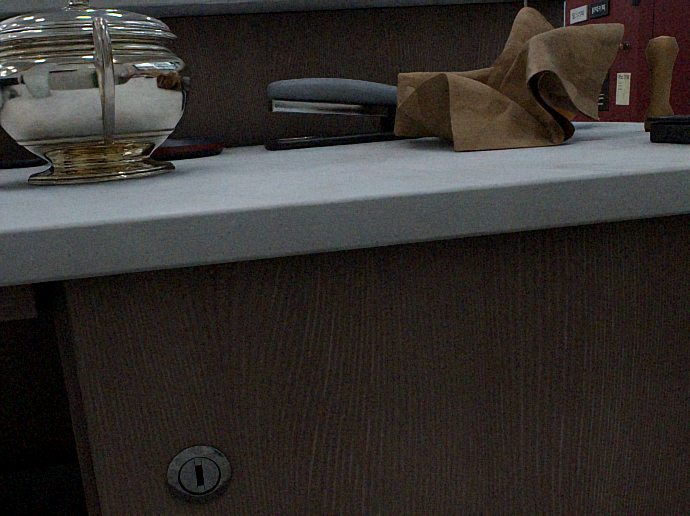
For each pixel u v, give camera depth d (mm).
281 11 657
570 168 282
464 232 251
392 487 292
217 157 526
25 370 675
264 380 271
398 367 280
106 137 365
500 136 411
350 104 582
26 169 544
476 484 300
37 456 696
